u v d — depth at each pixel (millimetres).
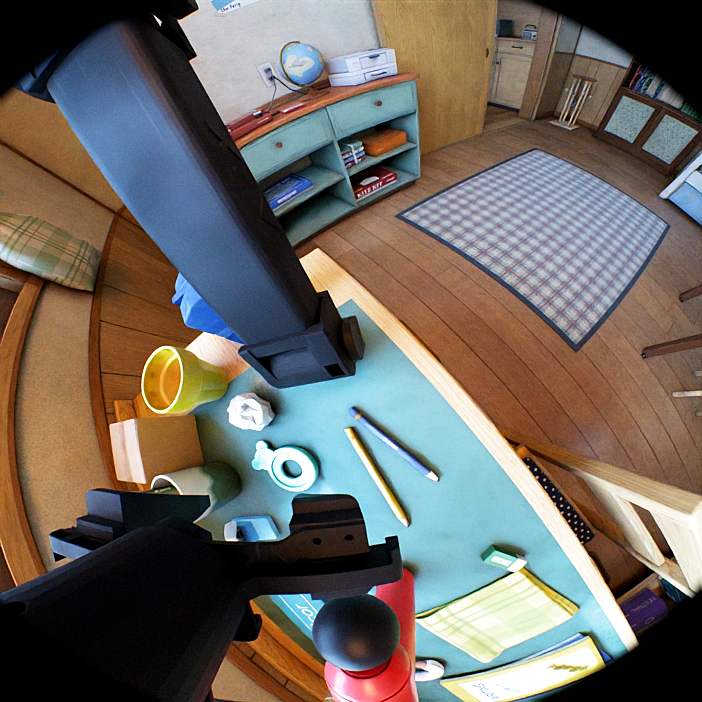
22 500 104
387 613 61
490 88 1077
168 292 812
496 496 180
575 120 865
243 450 277
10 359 180
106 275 517
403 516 195
